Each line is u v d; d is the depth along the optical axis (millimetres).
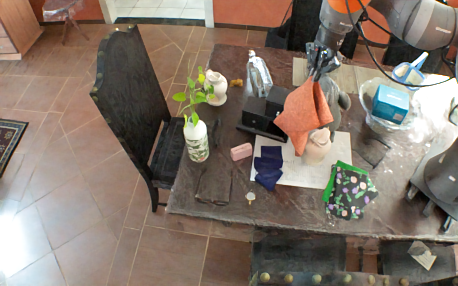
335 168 1244
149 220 1974
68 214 1994
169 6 3350
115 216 1989
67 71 2802
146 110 1499
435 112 1442
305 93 940
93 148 2294
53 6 2622
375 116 1327
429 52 1752
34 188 2104
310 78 912
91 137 2352
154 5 3379
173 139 1743
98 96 1104
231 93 1520
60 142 2332
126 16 3277
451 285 769
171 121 1823
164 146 1725
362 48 2898
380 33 2769
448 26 617
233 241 1890
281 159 1288
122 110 1277
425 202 1170
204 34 3026
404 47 1776
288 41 1922
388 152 1314
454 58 2649
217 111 1459
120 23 3203
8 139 2359
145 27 3133
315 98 989
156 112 1621
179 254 1849
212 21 3023
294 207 1187
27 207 2018
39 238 1890
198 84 2633
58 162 2228
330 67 840
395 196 1194
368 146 1334
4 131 2410
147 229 1940
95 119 2452
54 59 2922
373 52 2867
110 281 1749
